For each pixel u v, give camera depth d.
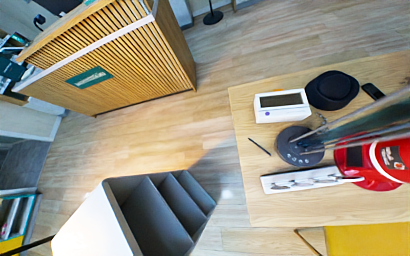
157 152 1.436
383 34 1.153
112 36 0.814
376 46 1.135
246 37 1.662
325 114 0.423
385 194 0.311
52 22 2.003
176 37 1.126
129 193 0.691
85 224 0.404
